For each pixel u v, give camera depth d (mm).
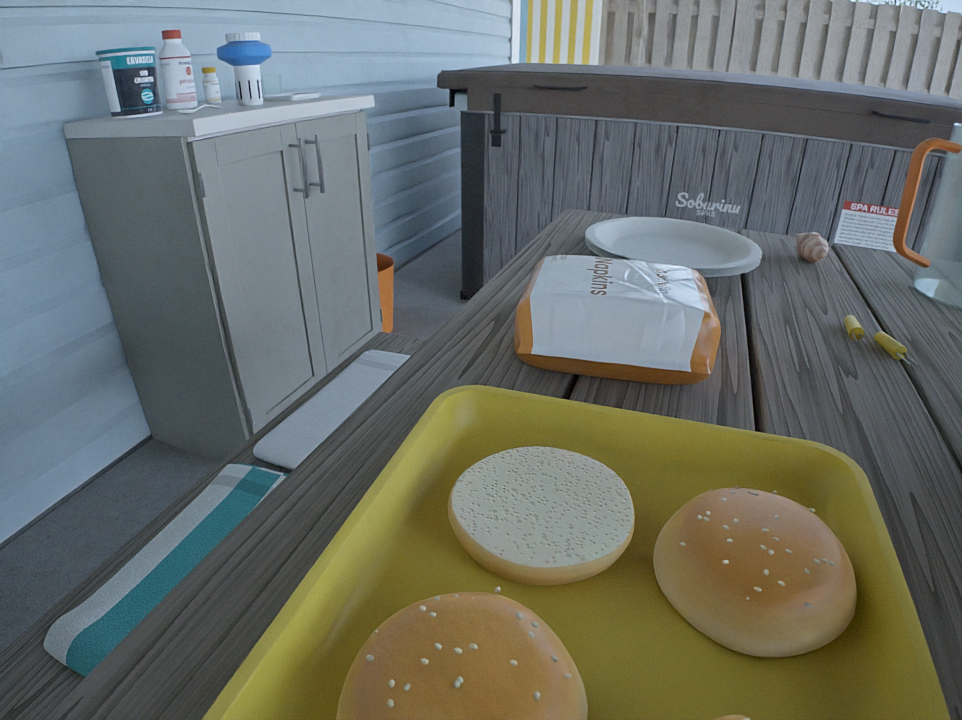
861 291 661
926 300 631
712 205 1920
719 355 497
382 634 216
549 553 267
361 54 2258
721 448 346
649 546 297
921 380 461
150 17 1333
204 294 1244
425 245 3150
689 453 353
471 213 2279
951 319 582
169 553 645
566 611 261
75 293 1310
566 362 450
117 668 228
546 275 474
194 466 1501
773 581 236
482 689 192
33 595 1092
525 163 2089
